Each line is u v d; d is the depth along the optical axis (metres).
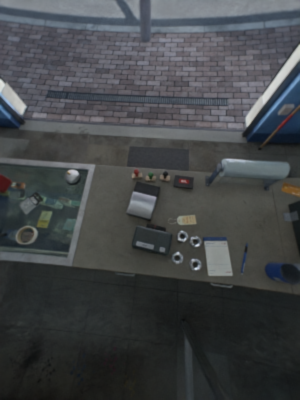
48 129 2.214
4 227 1.258
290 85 1.477
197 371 1.338
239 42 2.648
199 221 0.800
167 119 2.211
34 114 2.310
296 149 1.982
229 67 2.486
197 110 2.243
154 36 2.788
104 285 1.556
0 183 0.839
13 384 1.360
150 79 2.475
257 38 2.649
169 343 1.395
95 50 2.722
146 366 1.354
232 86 2.365
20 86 2.493
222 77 2.430
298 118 1.711
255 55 2.538
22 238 1.224
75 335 1.436
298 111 1.643
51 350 1.411
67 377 1.354
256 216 0.799
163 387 1.314
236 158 1.971
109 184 0.882
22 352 1.418
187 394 1.131
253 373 1.331
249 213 0.805
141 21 2.550
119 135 2.143
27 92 2.451
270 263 0.714
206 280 0.713
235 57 2.547
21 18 2.996
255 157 1.967
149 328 1.433
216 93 2.334
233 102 2.267
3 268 1.639
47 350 1.412
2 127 2.243
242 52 2.575
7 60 2.674
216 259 0.730
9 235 1.234
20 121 2.207
